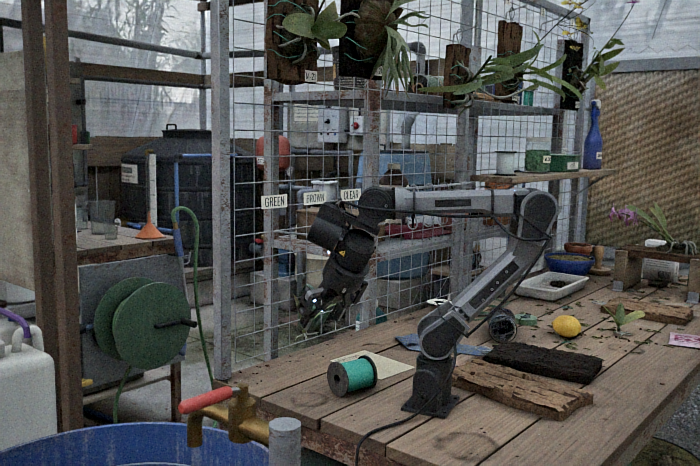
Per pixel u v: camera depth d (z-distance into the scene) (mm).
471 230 2222
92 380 2596
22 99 2435
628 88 3994
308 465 1276
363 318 1760
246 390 770
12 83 2584
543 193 1109
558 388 1232
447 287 4326
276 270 1986
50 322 2398
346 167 5321
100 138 5580
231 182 5208
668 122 3869
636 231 4040
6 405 1176
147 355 2647
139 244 2829
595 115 2446
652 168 3942
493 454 1014
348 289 1191
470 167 2831
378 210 1115
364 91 1686
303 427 1158
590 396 1210
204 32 6333
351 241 1149
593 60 2309
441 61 4679
